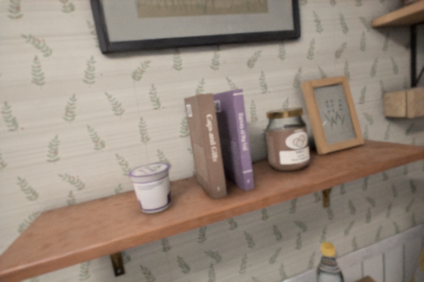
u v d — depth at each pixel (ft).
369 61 2.108
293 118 1.935
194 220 1.102
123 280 1.664
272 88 1.844
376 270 2.467
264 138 1.874
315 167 1.519
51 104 1.407
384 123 2.254
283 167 1.514
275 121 1.887
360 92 2.119
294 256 2.111
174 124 1.645
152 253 1.706
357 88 2.103
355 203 2.262
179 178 1.701
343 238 2.269
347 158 1.600
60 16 1.369
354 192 2.241
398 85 2.251
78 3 1.388
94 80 1.461
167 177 1.232
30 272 0.918
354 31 2.019
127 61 1.506
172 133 1.648
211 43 1.600
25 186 1.416
